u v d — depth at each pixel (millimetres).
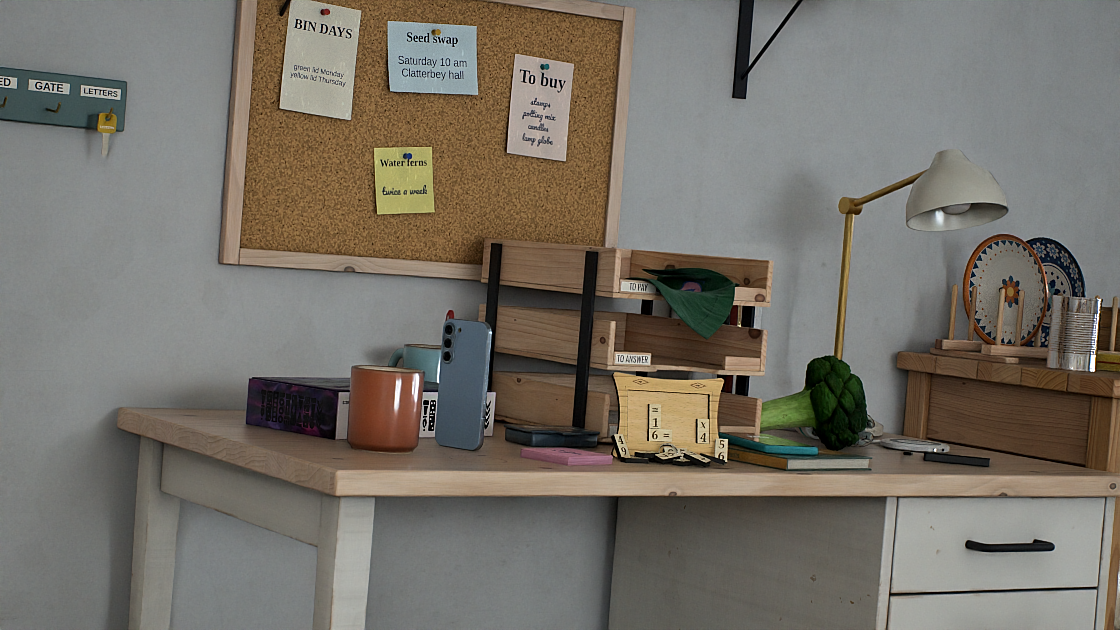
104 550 2735
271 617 2871
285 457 2306
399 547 2971
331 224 2863
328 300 2882
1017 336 3321
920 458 2873
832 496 2736
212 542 2816
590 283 2724
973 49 3488
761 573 2850
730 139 3231
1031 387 3217
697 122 3195
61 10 2651
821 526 2752
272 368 2844
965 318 3523
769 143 3273
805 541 2777
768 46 3178
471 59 2959
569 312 3036
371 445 2396
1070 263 3373
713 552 2939
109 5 2684
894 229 3424
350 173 2873
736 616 2890
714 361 2913
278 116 2809
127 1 2696
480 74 2972
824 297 3355
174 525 2695
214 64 2767
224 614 2833
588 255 2730
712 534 2943
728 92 3223
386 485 2237
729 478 2485
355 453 2378
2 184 2627
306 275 2861
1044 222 3605
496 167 2997
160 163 2736
